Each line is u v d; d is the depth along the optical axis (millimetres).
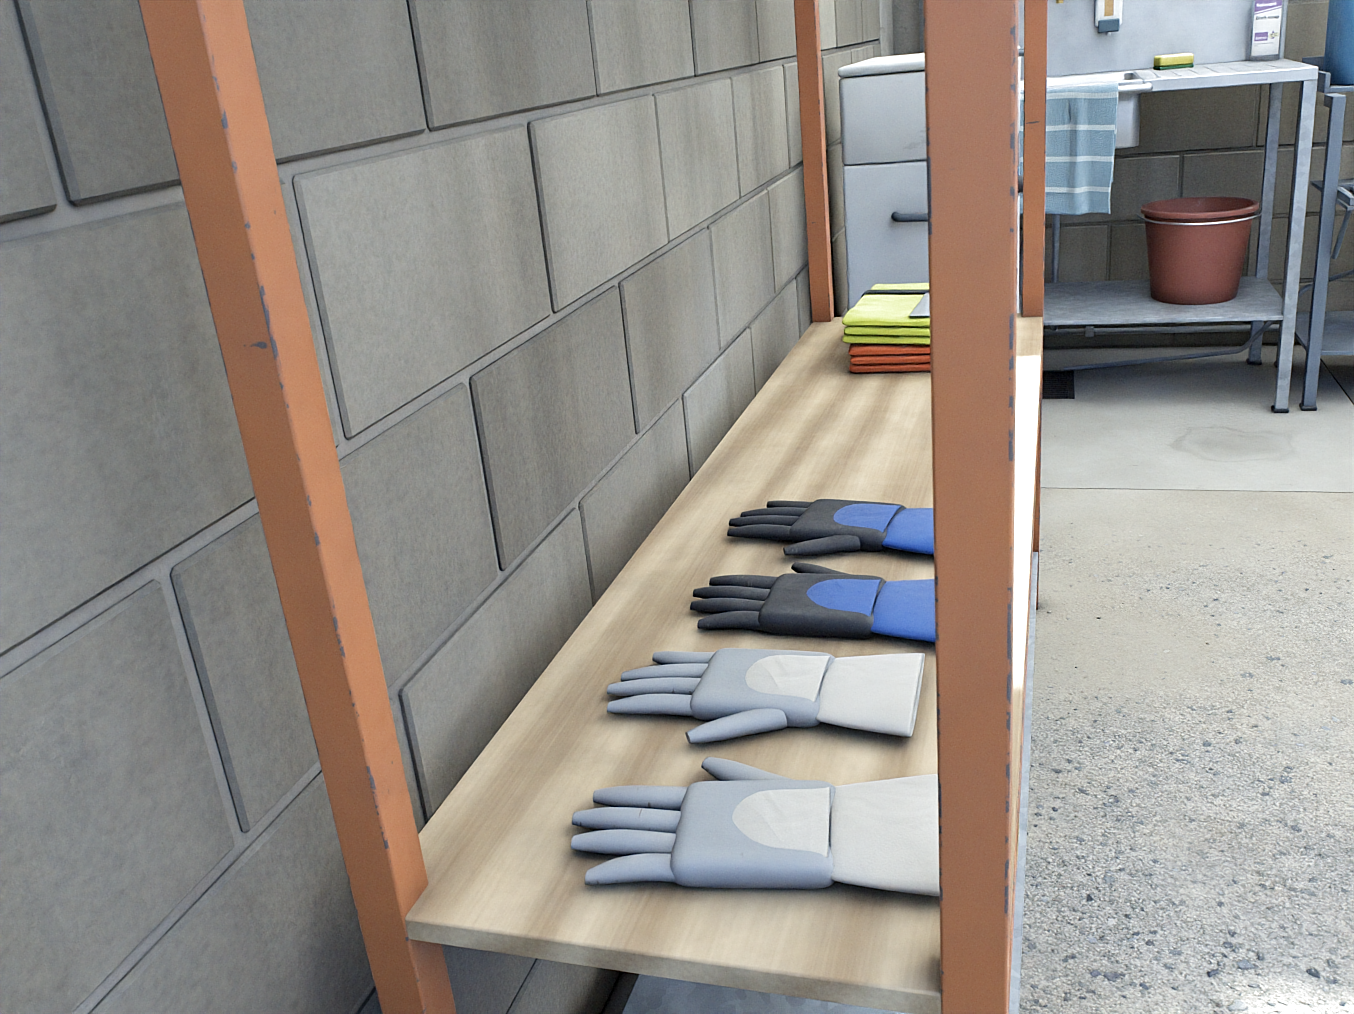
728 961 678
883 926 692
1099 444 2999
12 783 583
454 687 1017
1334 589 2172
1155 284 3246
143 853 670
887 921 696
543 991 1216
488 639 1077
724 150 1817
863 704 885
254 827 772
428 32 955
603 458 1348
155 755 678
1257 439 2925
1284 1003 1302
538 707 964
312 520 641
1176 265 3158
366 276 878
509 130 1103
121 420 648
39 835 599
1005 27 452
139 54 652
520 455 1137
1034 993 1352
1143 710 1867
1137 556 2381
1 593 575
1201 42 3244
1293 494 2591
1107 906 1471
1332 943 1376
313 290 823
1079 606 2208
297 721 807
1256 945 1385
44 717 601
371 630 698
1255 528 2449
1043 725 1856
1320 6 3296
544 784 861
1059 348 3865
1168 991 1335
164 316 678
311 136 806
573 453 1263
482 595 1080
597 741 908
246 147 580
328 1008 848
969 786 584
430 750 979
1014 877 748
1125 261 3700
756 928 701
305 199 804
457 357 1015
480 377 1055
